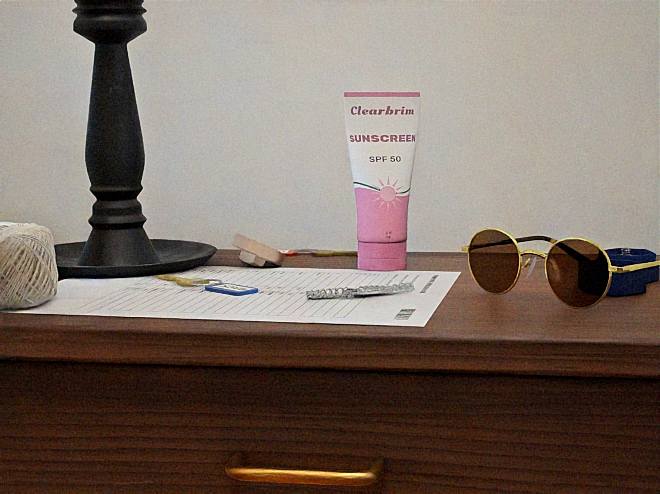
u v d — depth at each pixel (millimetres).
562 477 725
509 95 1050
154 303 809
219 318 756
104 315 770
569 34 1035
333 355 717
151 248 979
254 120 1091
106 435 770
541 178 1056
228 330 727
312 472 716
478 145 1061
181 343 731
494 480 732
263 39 1079
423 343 707
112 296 838
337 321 742
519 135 1054
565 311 770
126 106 954
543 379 718
